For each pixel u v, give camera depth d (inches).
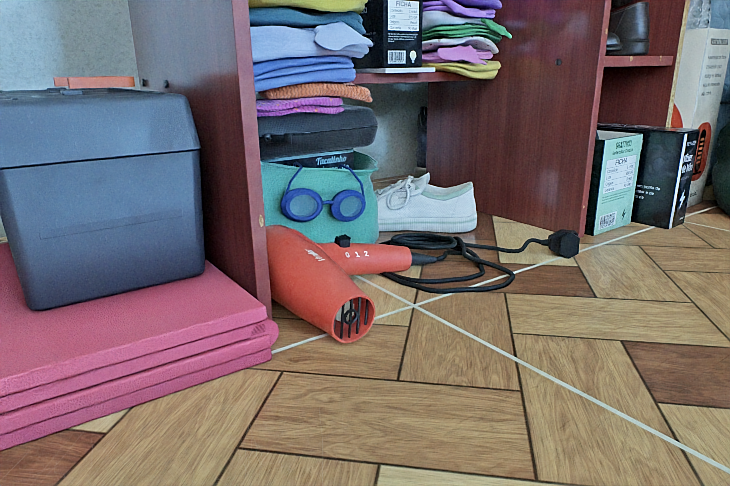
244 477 14.02
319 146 26.92
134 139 18.54
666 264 28.36
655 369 18.66
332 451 14.92
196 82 21.90
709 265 28.12
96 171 18.10
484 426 15.86
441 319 22.60
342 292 20.16
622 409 16.53
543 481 13.73
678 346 20.15
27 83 33.62
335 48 24.01
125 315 18.16
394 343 20.70
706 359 19.24
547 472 14.03
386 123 50.22
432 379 18.28
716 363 18.97
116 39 35.82
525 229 34.79
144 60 27.74
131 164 18.67
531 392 17.47
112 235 19.00
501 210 37.42
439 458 14.59
